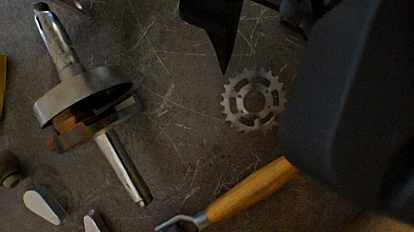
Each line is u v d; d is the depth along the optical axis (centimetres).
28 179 24.5
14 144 23.7
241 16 19.4
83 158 23.2
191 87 21.0
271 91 20.5
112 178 23.4
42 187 23.9
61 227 25.6
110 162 17.0
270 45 19.7
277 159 20.6
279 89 20.0
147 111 21.7
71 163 23.5
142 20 20.0
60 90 12.6
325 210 22.6
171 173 22.8
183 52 20.4
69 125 13.1
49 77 21.7
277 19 19.2
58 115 13.0
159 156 22.5
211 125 21.5
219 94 20.9
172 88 21.1
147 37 20.3
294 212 22.9
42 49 21.1
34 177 24.3
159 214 23.9
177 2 19.5
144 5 19.7
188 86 21.0
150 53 20.6
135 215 24.2
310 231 23.3
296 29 18.8
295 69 20.0
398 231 18.2
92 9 20.0
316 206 22.6
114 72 15.2
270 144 21.5
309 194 22.3
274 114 20.7
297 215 22.9
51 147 20.1
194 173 22.6
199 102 21.2
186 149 22.2
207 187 22.8
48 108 12.8
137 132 22.2
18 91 22.3
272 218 23.2
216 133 21.7
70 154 23.3
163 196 23.4
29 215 25.6
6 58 21.4
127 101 16.8
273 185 19.3
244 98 20.8
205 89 20.9
